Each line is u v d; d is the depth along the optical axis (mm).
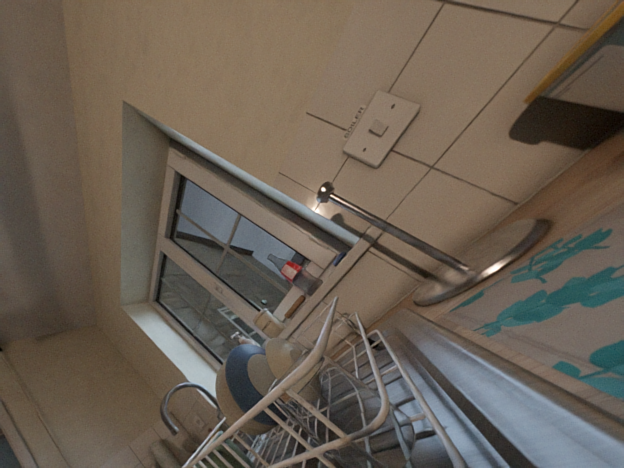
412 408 161
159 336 1101
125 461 962
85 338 1368
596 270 118
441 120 272
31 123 680
